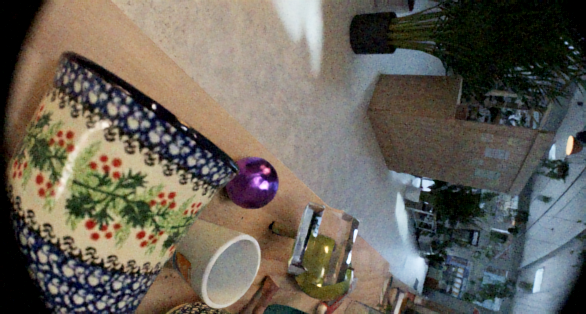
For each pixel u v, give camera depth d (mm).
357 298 599
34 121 76
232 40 1285
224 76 1284
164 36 1005
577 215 7978
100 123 74
